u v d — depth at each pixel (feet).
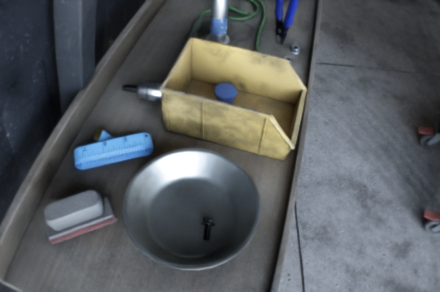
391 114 5.650
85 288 1.180
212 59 1.636
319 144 5.212
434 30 7.395
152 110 1.655
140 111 1.649
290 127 1.621
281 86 1.644
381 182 4.883
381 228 4.474
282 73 1.585
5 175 1.446
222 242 1.262
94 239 1.289
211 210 1.332
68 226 1.246
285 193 1.439
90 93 1.590
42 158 1.341
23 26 1.162
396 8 7.745
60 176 1.433
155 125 1.606
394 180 4.911
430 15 7.817
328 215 4.564
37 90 1.469
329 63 6.273
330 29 6.902
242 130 1.449
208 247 1.249
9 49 1.134
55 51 1.404
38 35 1.306
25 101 1.394
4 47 1.094
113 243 1.285
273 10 2.180
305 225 4.474
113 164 1.480
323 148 5.174
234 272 1.248
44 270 1.202
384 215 4.585
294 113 1.642
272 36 2.017
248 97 1.717
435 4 8.272
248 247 1.304
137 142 1.456
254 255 1.287
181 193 1.366
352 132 5.376
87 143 1.534
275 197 1.427
